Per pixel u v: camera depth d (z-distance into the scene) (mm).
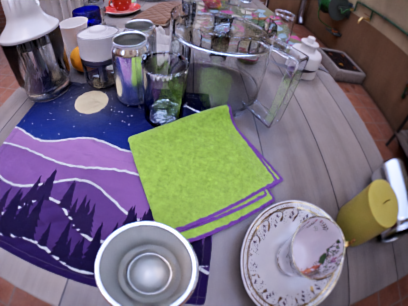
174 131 303
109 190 245
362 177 200
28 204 222
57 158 284
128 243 157
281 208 186
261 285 127
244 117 336
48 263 165
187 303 132
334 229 120
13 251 169
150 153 279
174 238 134
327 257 109
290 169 245
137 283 148
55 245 183
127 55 301
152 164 265
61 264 166
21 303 464
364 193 137
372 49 1321
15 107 379
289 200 209
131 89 338
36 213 213
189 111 355
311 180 224
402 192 107
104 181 255
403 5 795
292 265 112
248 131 311
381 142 925
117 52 305
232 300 128
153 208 216
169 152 279
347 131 278
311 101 354
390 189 117
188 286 77
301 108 341
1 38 309
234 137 296
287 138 290
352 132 274
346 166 225
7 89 1682
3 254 163
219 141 289
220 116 319
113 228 204
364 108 1236
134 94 345
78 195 238
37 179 253
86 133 324
